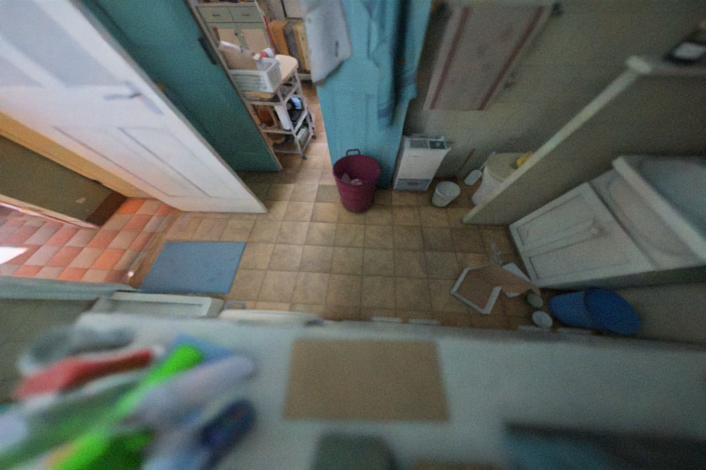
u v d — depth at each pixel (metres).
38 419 0.272
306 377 0.399
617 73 1.030
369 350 0.422
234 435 0.320
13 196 1.217
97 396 0.335
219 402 0.386
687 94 0.632
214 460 0.275
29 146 1.236
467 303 1.270
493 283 1.298
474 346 0.431
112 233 1.592
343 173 1.511
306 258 1.452
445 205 1.685
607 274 0.867
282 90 1.533
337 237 1.545
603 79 1.059
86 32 0.586
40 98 0.787
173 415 0.237
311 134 2.135
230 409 0.350
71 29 0.581
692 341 0.846
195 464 0.246
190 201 1.532
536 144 1.472
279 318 0.688
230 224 1.624
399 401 0.377
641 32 0.882
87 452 0.261
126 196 1.785
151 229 1.608
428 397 0.380
